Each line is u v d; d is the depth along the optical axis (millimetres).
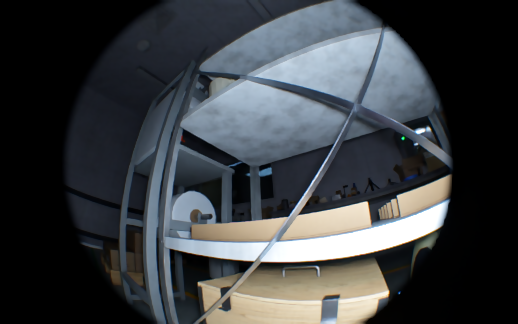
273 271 472
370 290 168
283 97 444
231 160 3485
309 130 596
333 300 177
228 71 728
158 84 2258
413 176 1109
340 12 400
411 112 450
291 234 256
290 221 208
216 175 984
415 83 316
